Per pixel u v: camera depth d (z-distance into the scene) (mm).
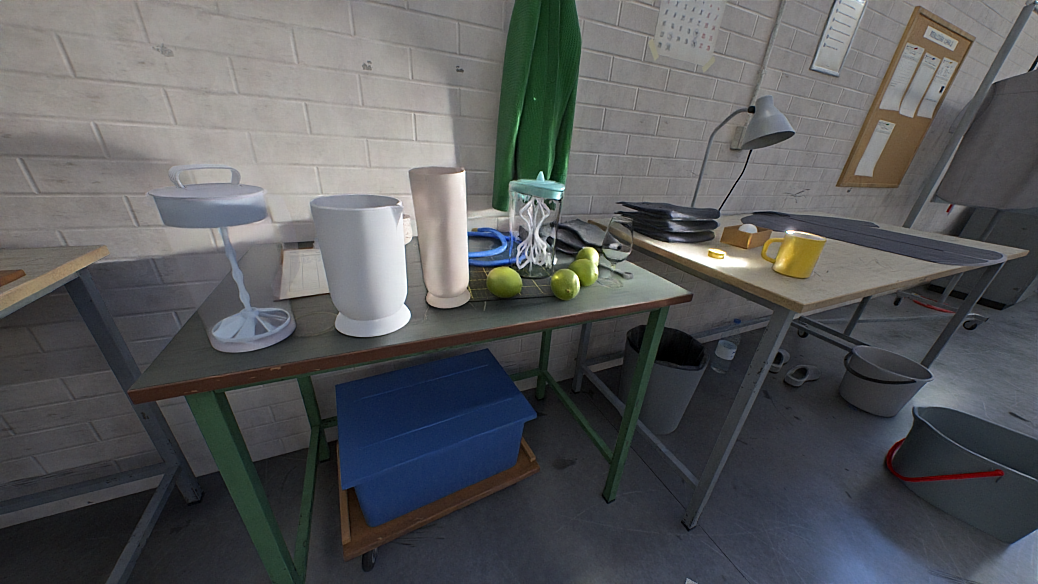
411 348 519
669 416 1328
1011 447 1187
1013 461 1191
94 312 735
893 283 821
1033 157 1913
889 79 1749
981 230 2971
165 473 917
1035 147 1906
